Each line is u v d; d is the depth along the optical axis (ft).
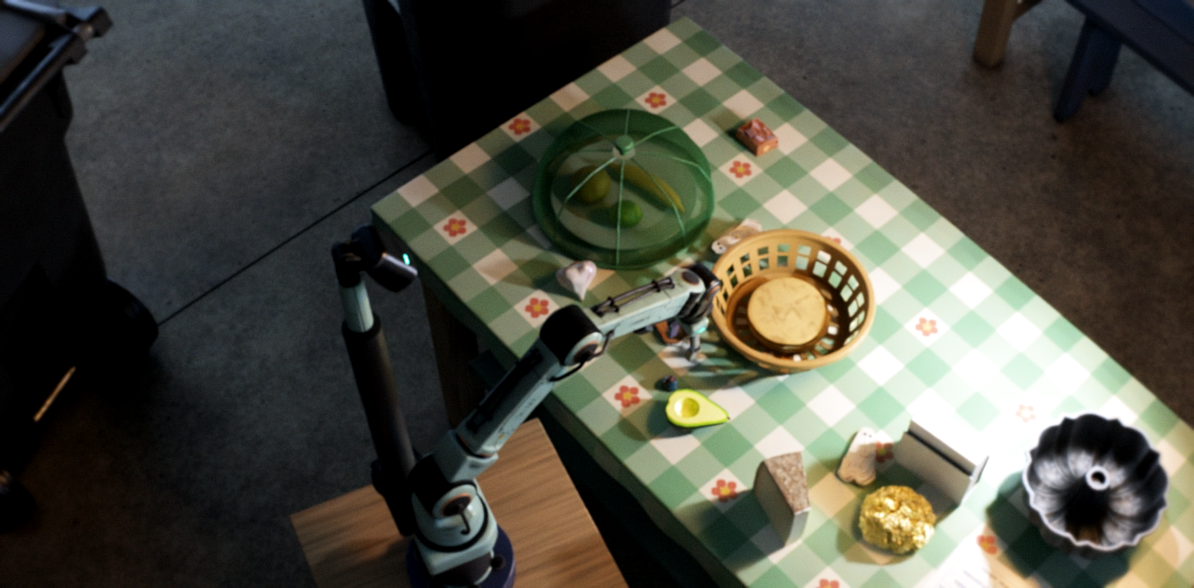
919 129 12.338
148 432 10.606
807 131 9.008
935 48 12.947
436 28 10.313
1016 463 7.576
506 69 10.564
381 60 11.855
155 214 11.882
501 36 10.256
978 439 7.203
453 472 6.325
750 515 7.432
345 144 12.302
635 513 8.583
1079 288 11.308
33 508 9.866
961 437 7.211
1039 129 12.348
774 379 7.924
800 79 12.698
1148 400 7.792
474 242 8.511
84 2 13.571
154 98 12.709
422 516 6.573
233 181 12.080
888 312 8.180
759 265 8.387
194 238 11.718
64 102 8.811
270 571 9.926
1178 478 7.484
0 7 8.371
